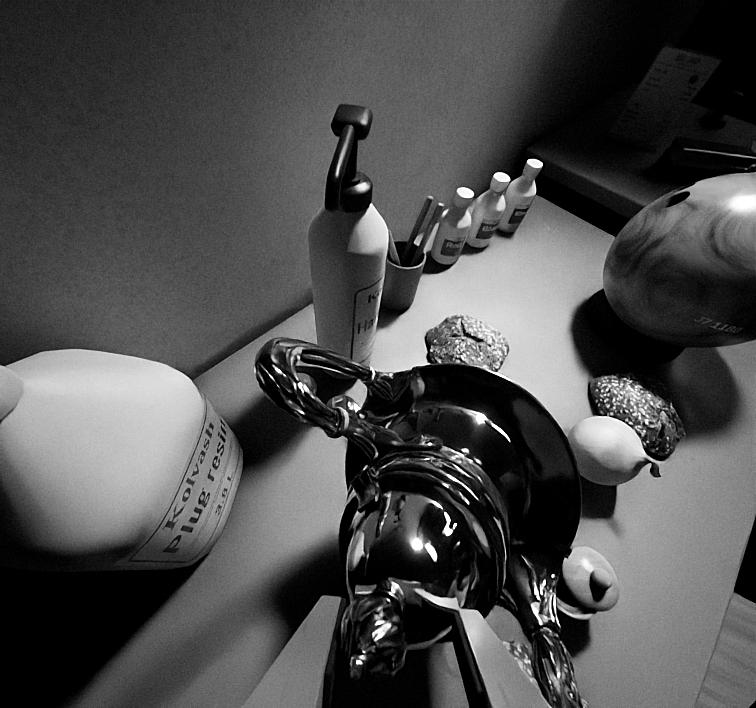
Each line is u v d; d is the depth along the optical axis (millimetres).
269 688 83
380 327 521
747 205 369
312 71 316
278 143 337
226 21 249
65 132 226
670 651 333
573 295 590
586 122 853
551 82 667
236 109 290
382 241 296
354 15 312
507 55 512
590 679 317
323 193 423
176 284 356
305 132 351
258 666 304
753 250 361
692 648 335
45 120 217
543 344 526
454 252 582
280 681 85
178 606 322
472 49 450
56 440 188
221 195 329
